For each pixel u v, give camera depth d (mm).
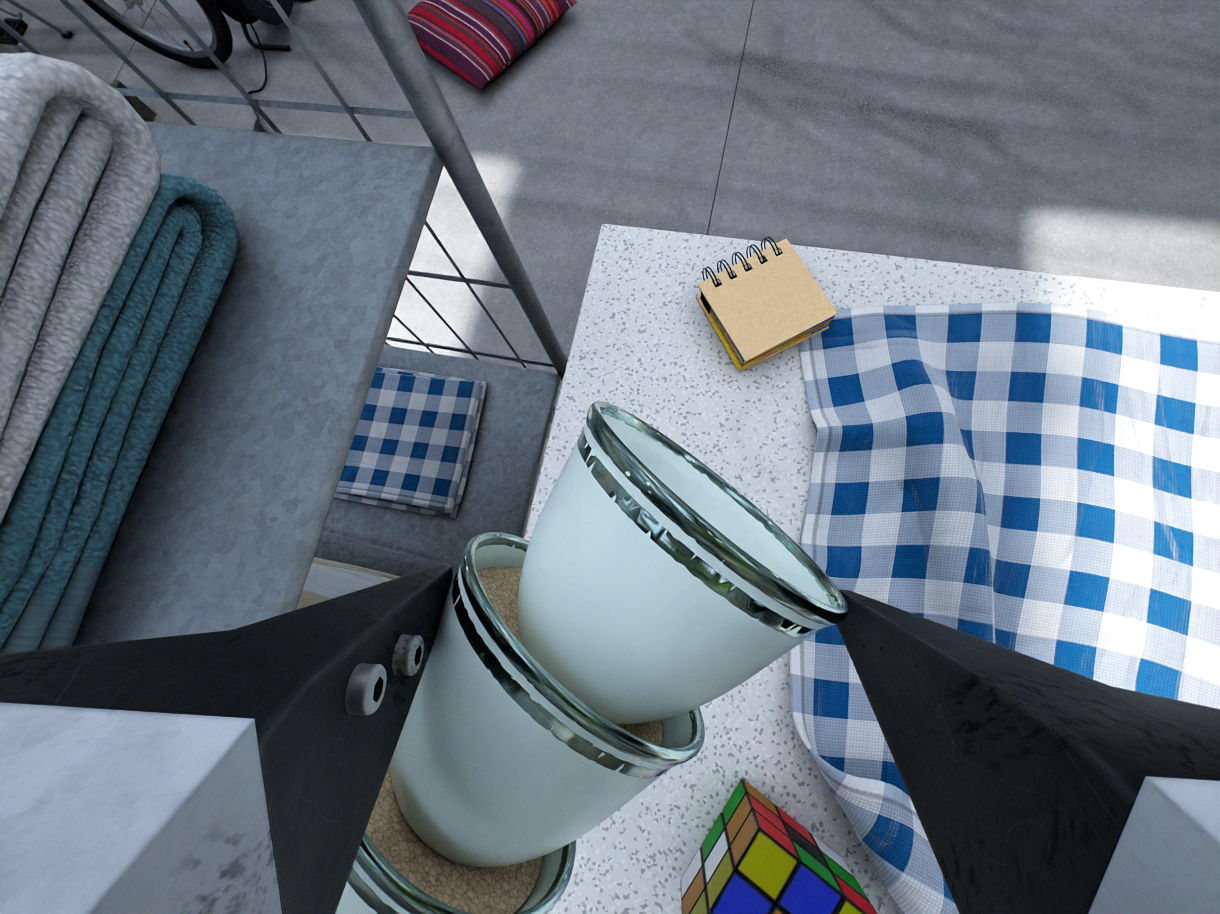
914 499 362
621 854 341
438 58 1662
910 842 298
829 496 377
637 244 449
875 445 375
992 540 354
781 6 1613
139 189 277
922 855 298
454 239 1556
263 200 357
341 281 333
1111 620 337
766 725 349
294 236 346
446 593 107
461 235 1557
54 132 248
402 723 86
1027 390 379
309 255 341
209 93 1834
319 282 335
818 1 1600
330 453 304
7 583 258
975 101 1450
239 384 324
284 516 298
